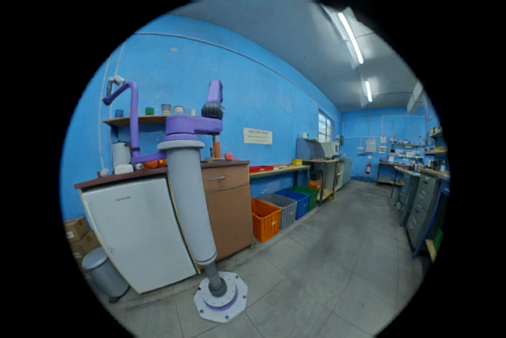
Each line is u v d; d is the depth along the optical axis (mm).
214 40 832
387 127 2485
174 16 447
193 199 367
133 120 305
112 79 265
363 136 3226
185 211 361
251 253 996
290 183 2151
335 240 1042
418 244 498
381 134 2713
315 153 2486
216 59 933
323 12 472
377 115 2638
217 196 744
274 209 1286
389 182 2541
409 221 777
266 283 696
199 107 990
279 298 578
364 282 531
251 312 498
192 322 400
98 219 325
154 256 530
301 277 712
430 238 401
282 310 497
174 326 347
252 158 1505
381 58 808
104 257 383
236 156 1356
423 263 378
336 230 1198
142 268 481
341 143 3642
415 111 1552
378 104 2334
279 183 1944
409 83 932
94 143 488
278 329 388
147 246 503
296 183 2211
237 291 593
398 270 481
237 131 1300
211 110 379
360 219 1327
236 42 981
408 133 1961
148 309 391
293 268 803
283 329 385
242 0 435
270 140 1637
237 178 816
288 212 1311
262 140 1547
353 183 3280
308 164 2475
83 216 444
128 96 579
